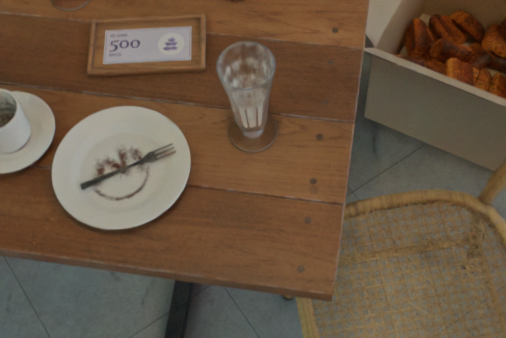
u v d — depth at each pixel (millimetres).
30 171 1218
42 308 1901
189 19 1328
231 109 1254
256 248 1140
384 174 2020
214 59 1297
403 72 1852
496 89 2021
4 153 1226
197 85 1275
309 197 1174
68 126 1252
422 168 2023
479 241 1449
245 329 1852
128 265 1139
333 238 1142
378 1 1837
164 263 1137
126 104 1266
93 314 1888
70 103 1272
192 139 1230
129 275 1929
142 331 1862
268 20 1328
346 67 1277
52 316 1890
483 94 1654
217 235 1153
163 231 1160
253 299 1885
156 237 1156
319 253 1132
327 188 1179
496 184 1424
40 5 1368
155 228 1163
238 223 1160
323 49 1295
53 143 1239
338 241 1139
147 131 1227
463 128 1920
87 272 1938
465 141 1962
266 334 1844
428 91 1866
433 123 1966
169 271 1131
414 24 2065
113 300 1901
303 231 1149
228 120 1242
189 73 1287
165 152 1201
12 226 1176
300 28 1317
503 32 2069
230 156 1212
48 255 1153
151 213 1153
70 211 1159
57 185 1181
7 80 1298
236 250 1141
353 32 1308
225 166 1205
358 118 2100
